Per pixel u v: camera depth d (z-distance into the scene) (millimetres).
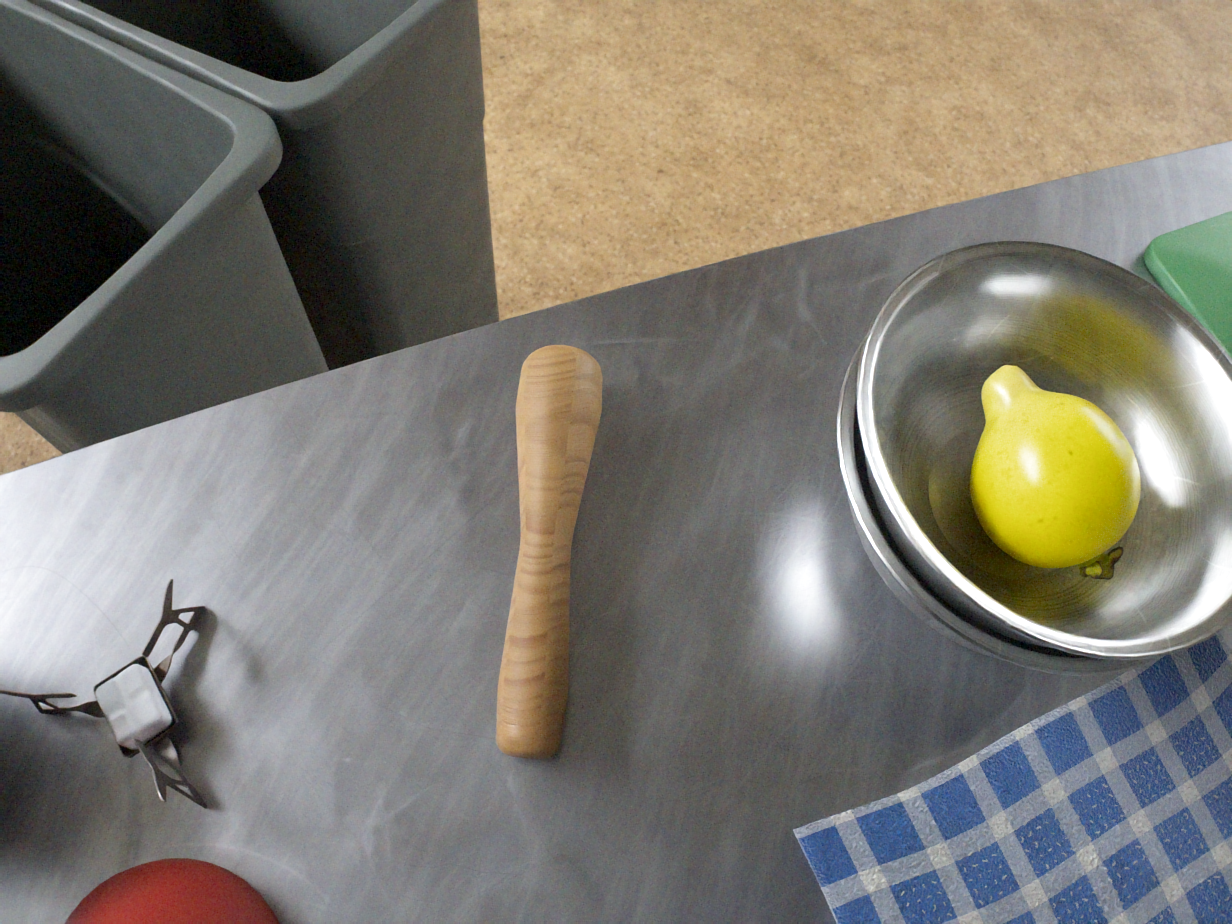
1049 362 431
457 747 393
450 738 394
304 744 390
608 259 1640
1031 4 2079
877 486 337
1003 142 1837
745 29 1958
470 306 1047
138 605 414
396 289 877
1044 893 368
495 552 434
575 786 388
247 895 351
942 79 1918
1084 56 1998
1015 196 555
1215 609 321
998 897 367
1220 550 355
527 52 1892
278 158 592
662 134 1791
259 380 736
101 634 406
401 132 730
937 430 431
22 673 395
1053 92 1926
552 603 393
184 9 952
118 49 619
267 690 399
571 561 434
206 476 446
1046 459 353
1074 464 349
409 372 477
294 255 858
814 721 404
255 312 685
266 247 663
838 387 484
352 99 622
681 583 431
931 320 410
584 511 446
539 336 490
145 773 379
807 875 374
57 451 1425
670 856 376
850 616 427
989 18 2037
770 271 517
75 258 995
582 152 1759
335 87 602
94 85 678
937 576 343
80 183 864
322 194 717
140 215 861
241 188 568
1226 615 318
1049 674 417
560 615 394
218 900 340
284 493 443
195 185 719
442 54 719
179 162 701
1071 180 566
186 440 454
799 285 513
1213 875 371
